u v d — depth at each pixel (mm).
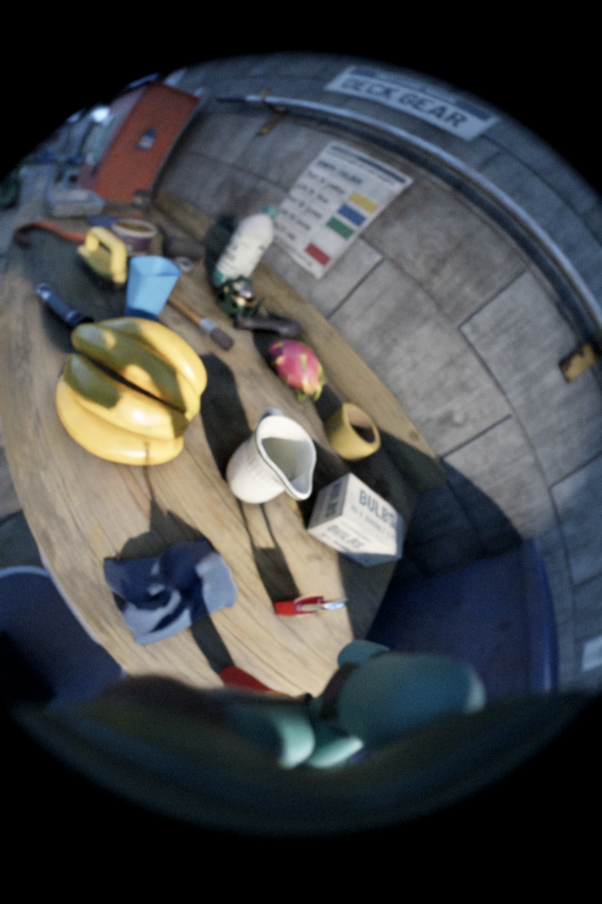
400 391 536
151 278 226
